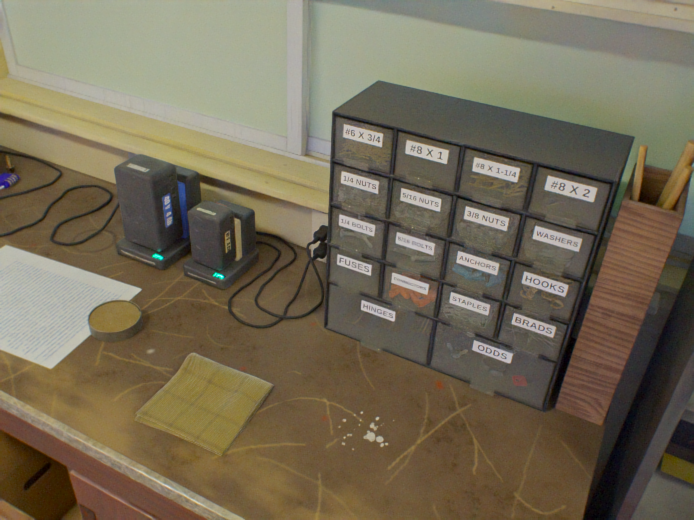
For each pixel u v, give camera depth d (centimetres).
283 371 109.4
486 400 106.1
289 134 136.4
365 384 107.8
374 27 120.6
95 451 95.0
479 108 98.9
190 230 124.3
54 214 146.2
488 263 95.8
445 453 97.0
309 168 134.8
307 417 101.4
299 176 131.8
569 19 104.6
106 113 153.0
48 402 101.5
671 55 100.4
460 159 89.9
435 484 92.4
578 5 93.9
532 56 110.0
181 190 130.2
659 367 96.1
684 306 91.1
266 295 125.9
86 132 148.1
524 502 90.7
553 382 100.7
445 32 114.9
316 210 128.8
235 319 119.7
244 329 117.5
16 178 156.3
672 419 77.7
